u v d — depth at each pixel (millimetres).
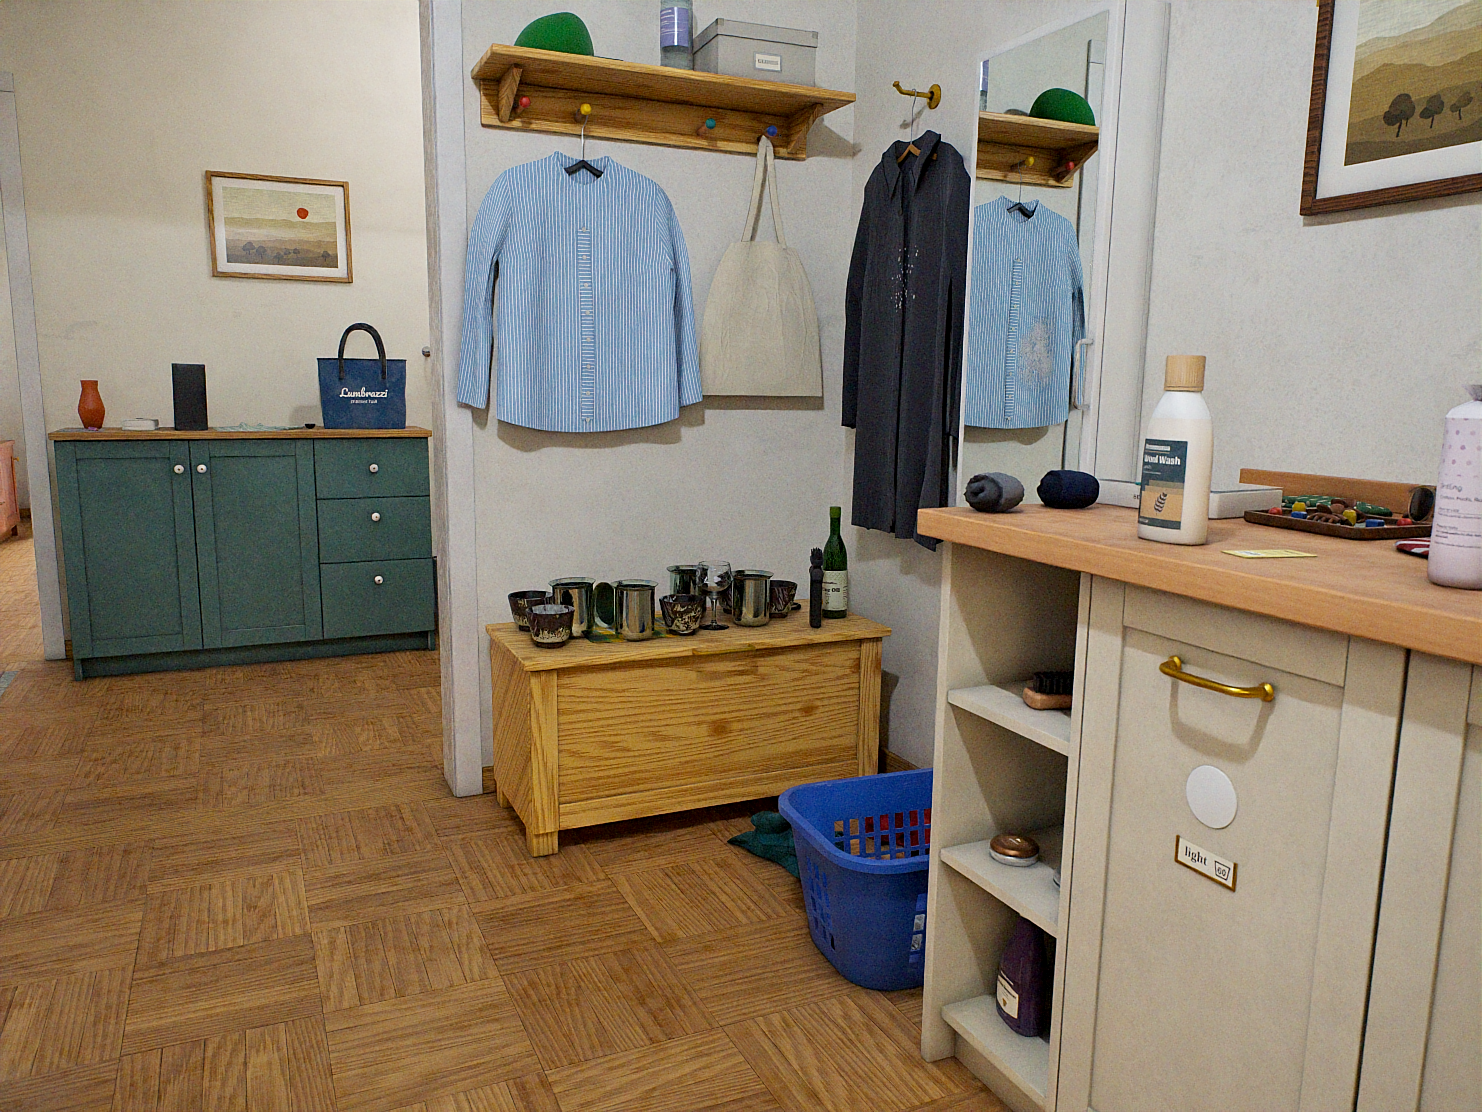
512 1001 1890
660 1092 1654
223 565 3928
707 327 2832
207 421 3908
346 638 4202
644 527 2910
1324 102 1695
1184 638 1208
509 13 2568
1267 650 1111
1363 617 971
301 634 4070
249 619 3993
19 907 2197
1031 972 1629
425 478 4168
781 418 3027
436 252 2592
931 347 2624
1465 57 1502
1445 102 1530
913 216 2627
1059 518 1501
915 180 2581
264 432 3892
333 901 2239
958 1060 1741
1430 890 970
